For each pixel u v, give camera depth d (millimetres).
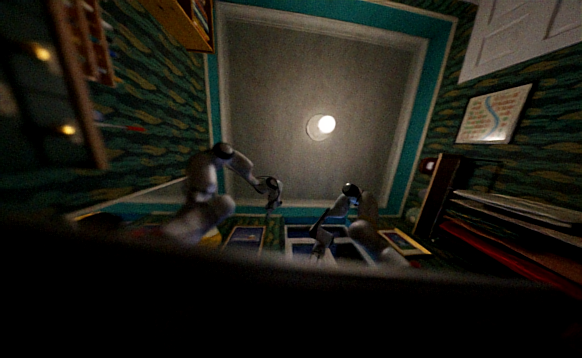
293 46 1946
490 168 1329
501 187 1251
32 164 282
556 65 979
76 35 525
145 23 845
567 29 892
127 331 189
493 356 320
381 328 244
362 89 2193
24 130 270
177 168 1214
